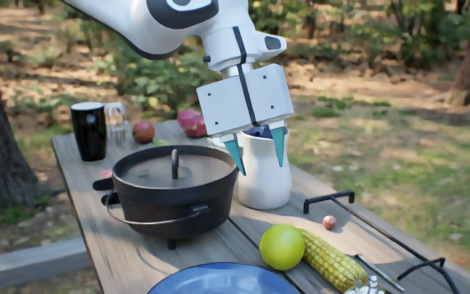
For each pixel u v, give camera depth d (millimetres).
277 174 974
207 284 741
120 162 897
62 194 2980
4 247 2393
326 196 972
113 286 752
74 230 2544
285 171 987
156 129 1558
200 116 1446
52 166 3442
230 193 853
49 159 3592
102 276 778
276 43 785
